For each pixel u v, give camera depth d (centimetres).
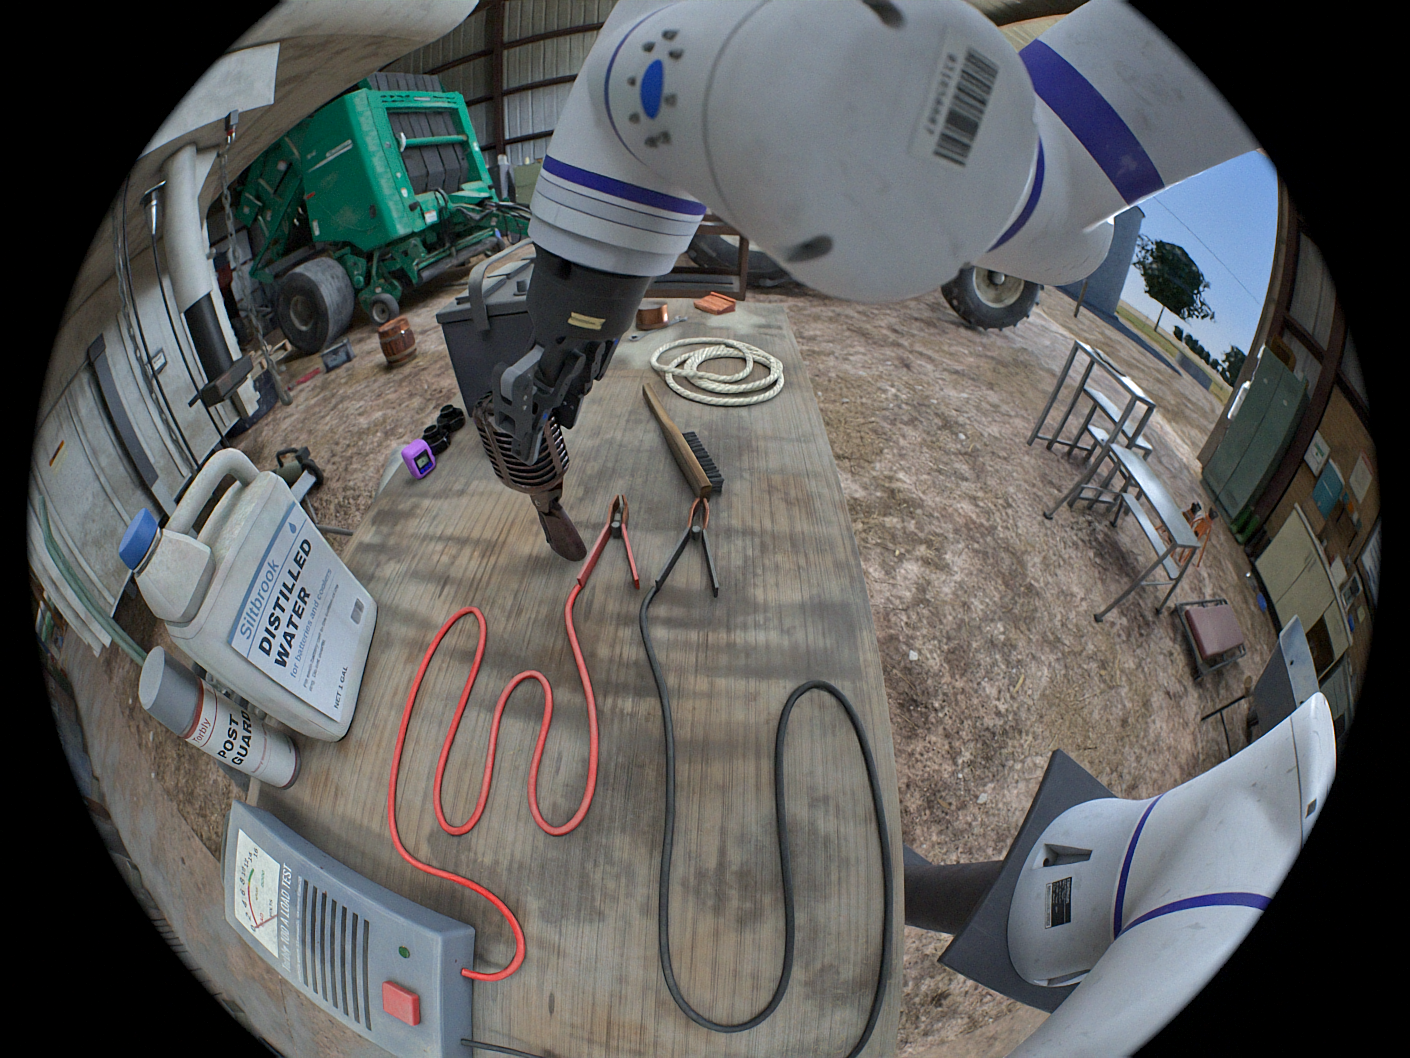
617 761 31.0
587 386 32.6
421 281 333.0
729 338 86.1
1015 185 6.6
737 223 8.8
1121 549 151.0
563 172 14.7
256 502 20.3
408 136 237.8
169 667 11.4
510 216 354.2
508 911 20.8
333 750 26.9
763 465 56.6
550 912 21.7
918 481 174.4
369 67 43.8
